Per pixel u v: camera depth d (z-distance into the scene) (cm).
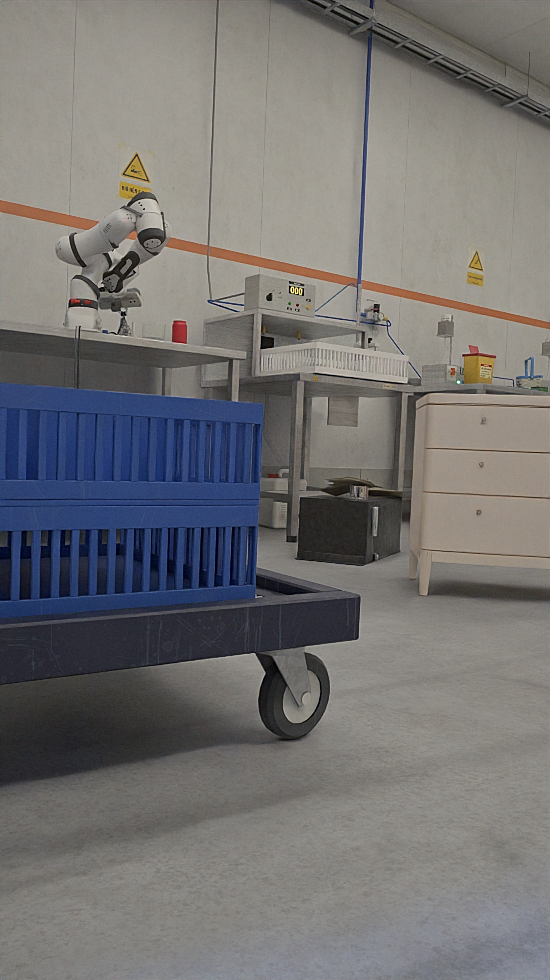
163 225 308.7
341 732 116.2
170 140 410.2
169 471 98.9
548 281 612.8
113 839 81.7
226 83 427.9
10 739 108.0
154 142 404.9
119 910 69.1
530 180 591.2
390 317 513.6
